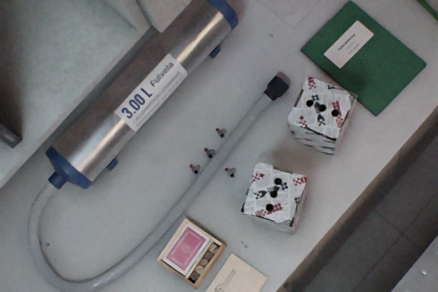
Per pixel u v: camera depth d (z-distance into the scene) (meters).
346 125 1.650
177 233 1.670
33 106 1.148
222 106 1.754
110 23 1.164
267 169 1.549
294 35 1.773
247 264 1.660
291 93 1.742
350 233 2.377
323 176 1.689
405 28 1.745
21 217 1.750
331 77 1.735
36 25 1.178
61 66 1.157
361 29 1.748
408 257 2.489
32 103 1.149
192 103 1.764
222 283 1.657
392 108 1.706
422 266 1.771
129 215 1.721
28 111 1.147
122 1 1.062
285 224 1.519
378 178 1.989
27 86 1.156
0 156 1.135
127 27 1.159
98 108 1.668
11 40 1.177
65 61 1.158
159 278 1.680
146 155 1.748
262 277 1.650
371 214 2.535
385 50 1.730
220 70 1.775
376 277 2.487
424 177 2.543
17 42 1.175
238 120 1.742
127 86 1.668
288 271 1.651
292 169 1.701
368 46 1.737
